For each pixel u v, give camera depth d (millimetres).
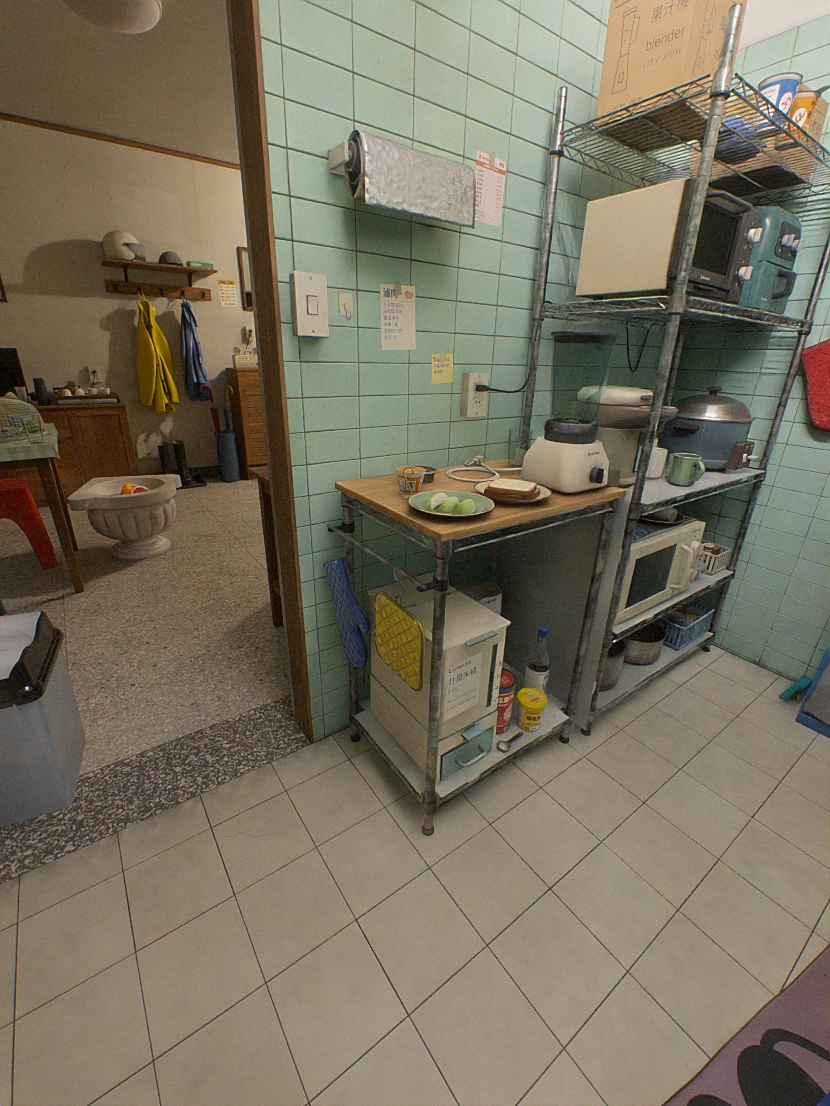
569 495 1141
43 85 2707
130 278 3740
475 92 1109
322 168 975
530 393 1459
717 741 1552
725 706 1713
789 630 1831
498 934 1015
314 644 1378
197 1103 764
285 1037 848
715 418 1558
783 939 1011
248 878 1109
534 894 1093
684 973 952
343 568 1191
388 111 1012
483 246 1264
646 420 1264
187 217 3822
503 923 1034
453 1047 841
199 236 3913
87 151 3346
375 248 1097
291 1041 842
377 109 998
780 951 990
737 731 1596
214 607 2276
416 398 1302
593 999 910
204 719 1586
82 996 889
